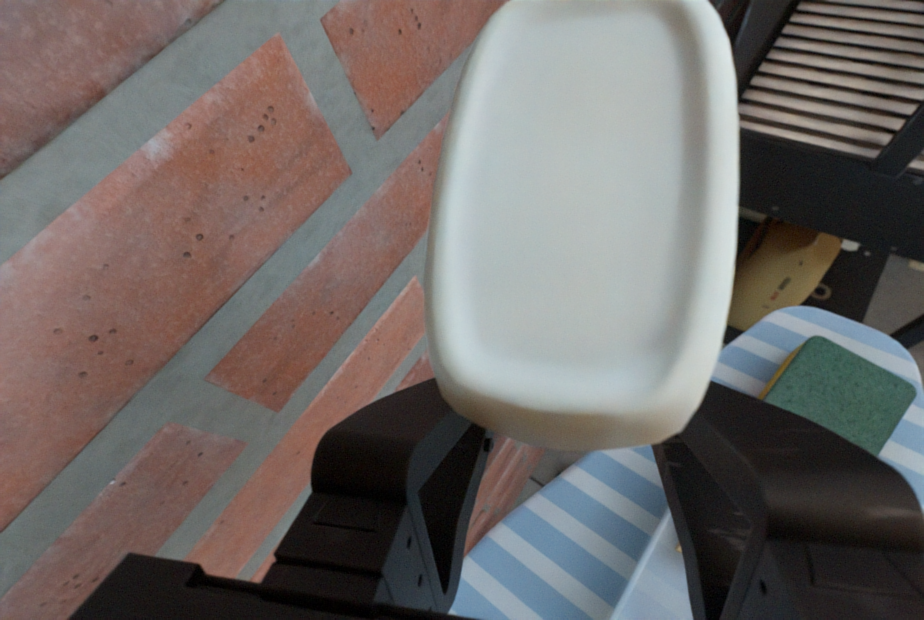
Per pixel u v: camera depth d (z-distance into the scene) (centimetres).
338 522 7.2
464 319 5.4
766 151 58.4
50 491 14.6
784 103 62.0
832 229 61.9
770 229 81.9
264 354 19.4
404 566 7.3
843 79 61.5
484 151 5.9
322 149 17.0
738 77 61.6
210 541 22.2
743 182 64.2
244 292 17.3
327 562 6.6
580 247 5.3
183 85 12.5
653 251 5.1
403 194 22.3
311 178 17.1
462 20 20.1
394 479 7.3
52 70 10.0
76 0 9.8
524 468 98.8
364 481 7.5
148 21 11.0
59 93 10.3
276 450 23.3
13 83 9.6
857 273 101.4
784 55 66.1
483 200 5.8
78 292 12.4
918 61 60.3
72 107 10.5
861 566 5.6
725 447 7.2
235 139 14.1
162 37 11.4
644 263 5.1
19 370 12.1
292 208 17.0
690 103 5.3
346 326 23.3
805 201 60.9
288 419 23.1
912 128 46.0
